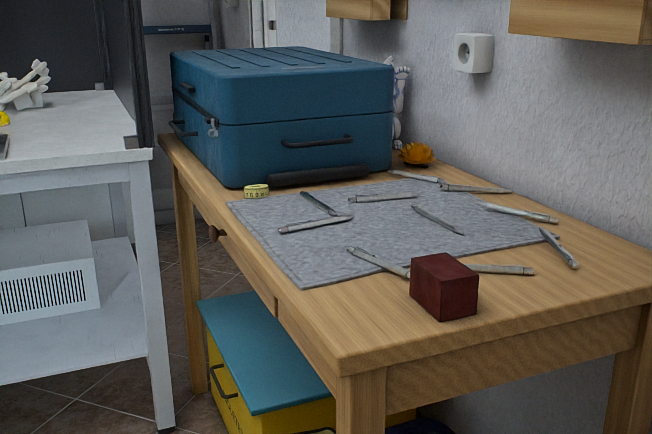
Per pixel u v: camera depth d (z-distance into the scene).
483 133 1.299
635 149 0.958
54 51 2.282
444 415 1.604
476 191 1.194
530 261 0.902
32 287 1.860
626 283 0.833
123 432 1.773
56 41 2.275
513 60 1.184
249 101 1.179
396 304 0.782
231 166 1.210
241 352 1.561
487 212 1.087
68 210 2.743
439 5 1.381
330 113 1.248
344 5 1.589
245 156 1.209
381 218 1.061
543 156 1.145
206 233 3.215
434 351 0.721
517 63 1.175
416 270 0.778
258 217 1.071
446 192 1.195
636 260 0.903
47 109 1.990
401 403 0.771
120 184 2.455
